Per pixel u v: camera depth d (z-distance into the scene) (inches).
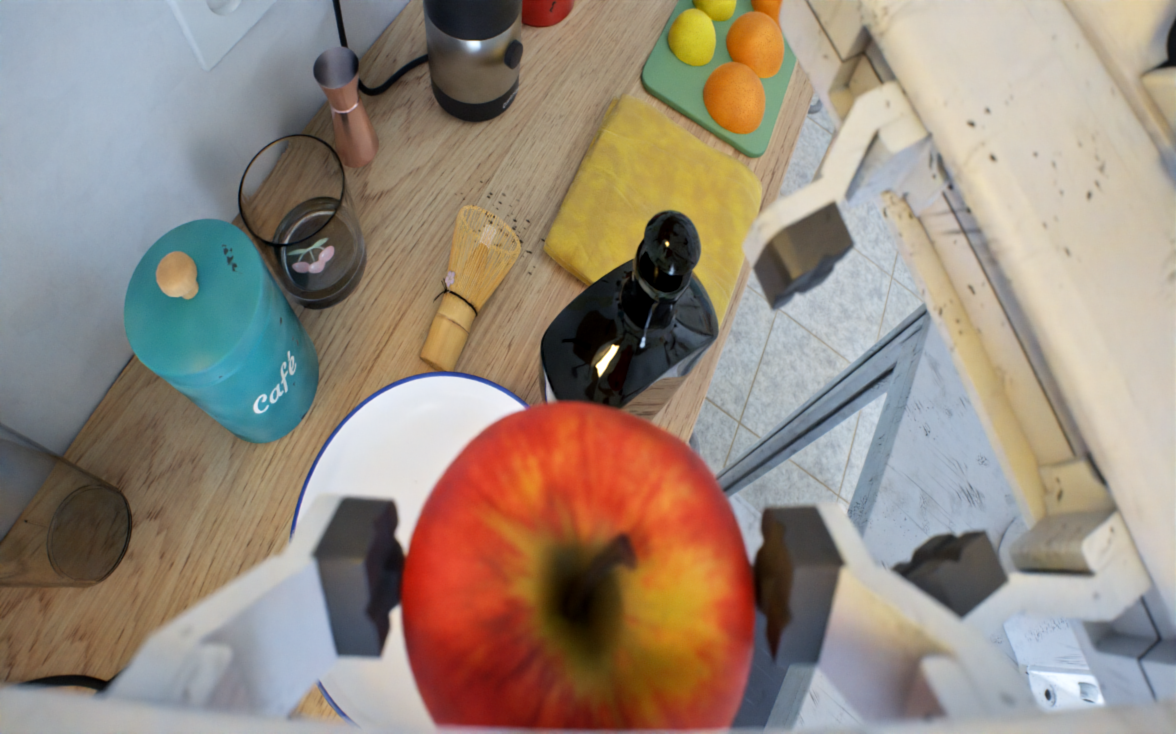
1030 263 4.16
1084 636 4.61
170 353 12.32
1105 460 3.94
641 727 3.10
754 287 64.14
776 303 4.85
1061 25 4.80
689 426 19.39
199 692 2.42
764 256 4.74
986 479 21.17
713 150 22.26
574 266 19.85
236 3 15.13
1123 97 4.63
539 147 21.88
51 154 12.29
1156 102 4.50
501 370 18.94
